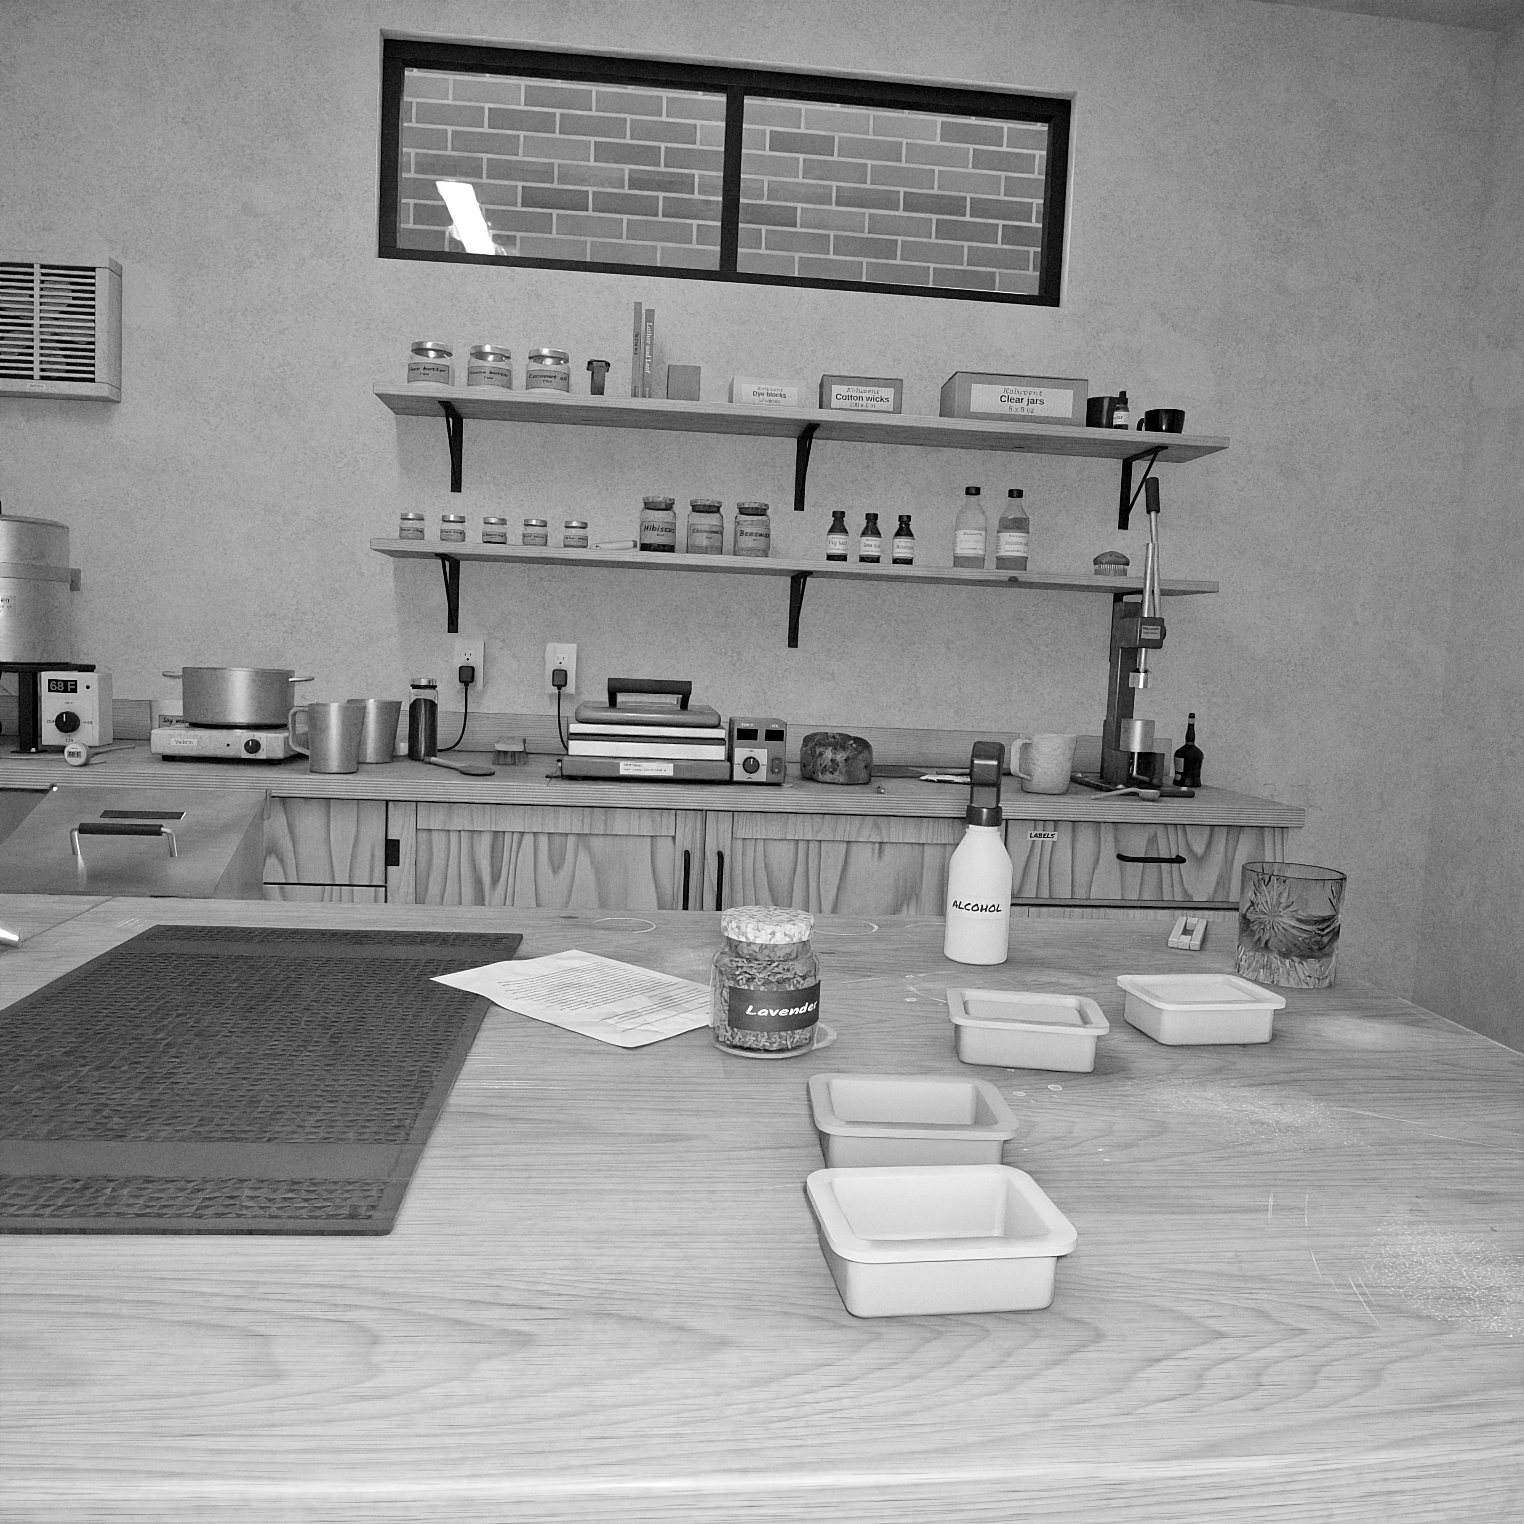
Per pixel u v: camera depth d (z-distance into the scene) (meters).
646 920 1.128
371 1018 0.792
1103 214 2.801
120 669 2.692
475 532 2.737
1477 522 2.888
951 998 0.797
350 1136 0.603
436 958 0.948
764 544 2.643
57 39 2.549
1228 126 2.809
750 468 2.782
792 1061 0.755
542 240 3.640
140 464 2.653
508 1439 0.382
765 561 2.572
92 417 2.633
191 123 2.593
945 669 2.872
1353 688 2.975
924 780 2.543
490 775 2.281
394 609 2.736
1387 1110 0.709
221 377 2.651
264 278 2.639
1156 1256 0.521
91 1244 0.490
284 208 2.629
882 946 1.066
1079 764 2.894
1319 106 2.825
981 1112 0.622
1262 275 2.851
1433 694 2.997
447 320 2.685
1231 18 2.784
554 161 3.620
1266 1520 0.387
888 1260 0.452
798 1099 0.690
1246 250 2.842
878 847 2.274
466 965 0.932
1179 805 2.296
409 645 2.747
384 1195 0.541
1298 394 2.888
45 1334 0.425
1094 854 2.316
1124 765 2.480
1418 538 2.953
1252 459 2.893
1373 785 3.006
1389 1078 0.766
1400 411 2.917
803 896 2.269
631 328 2.725
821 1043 0.792
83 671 2.554
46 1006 0.783
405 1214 0.530
